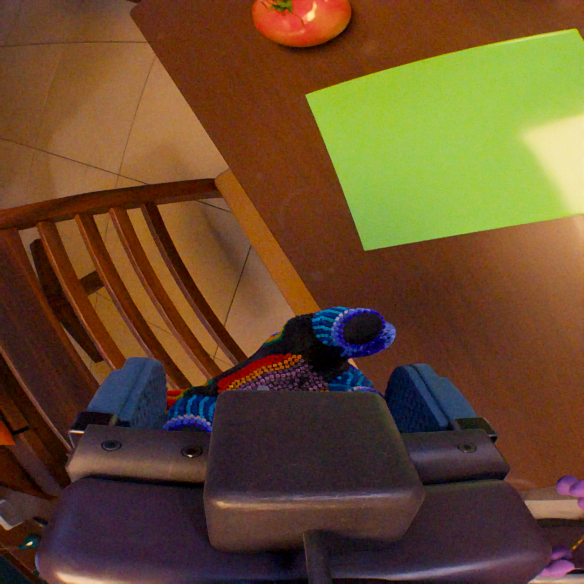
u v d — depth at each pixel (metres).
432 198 0.339
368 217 0.368
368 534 0.062
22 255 0.534
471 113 0.302
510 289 0.341
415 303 0.383
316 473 0.064
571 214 0.292
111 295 0.617
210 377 0.655
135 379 0.135
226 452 0.068
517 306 0.342
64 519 0.066
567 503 0.422
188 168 1.375
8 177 1.896
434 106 0.313
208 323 0.705
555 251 0.315
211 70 0.400
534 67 0.266
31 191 1.821
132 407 0.120
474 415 0.124
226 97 0.402
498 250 0.337
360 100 0.338
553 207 0.297
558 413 0.347
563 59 0.252
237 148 0.415
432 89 0.308
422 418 0.131
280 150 0.396
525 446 0.370
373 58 0.329
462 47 0.292
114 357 0.578
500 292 0.346
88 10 1.377
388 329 0.198
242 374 0.187
